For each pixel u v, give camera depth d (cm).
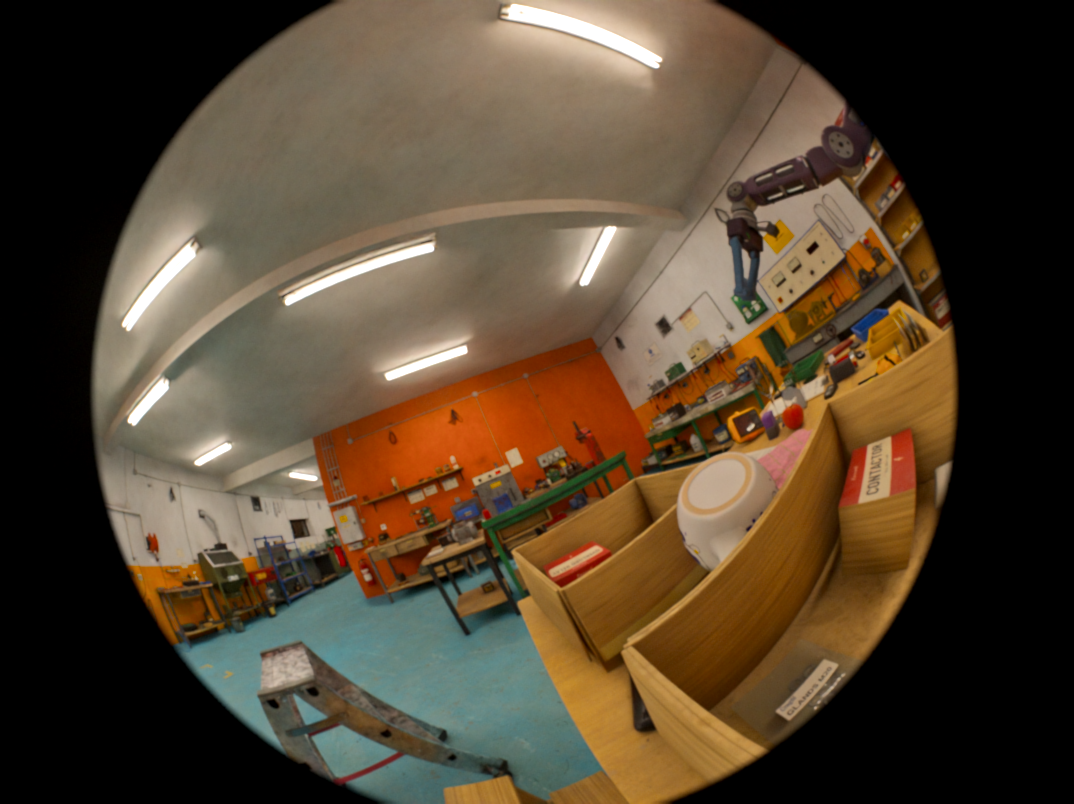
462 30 39.4
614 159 164.5
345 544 324.9
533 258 261.0
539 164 154.6
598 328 522.5
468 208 169.0
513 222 180.8
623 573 21.9
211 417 173.4
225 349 135.3
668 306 342.3
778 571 10.2
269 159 56.4
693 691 6.9
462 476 407.5
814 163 13.2
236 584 170.7
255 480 321.2
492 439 439.8
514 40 52.8
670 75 76.3
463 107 92.8
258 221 83.8
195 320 90.0
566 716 49.4
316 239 127.0
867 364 28.5
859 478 8.9
